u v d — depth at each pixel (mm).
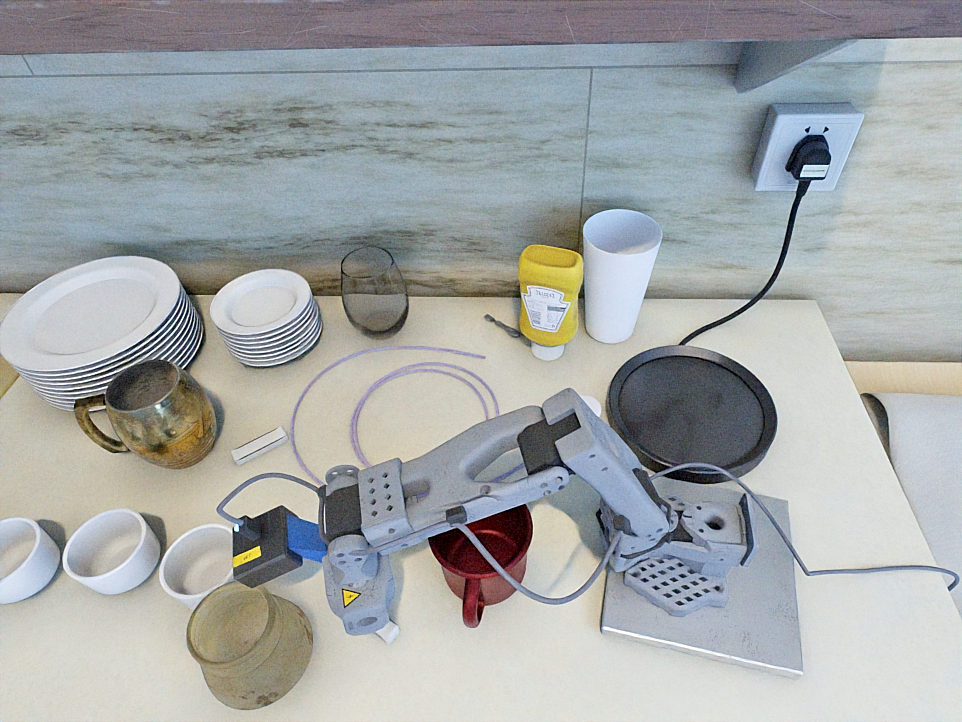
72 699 506
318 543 442
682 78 618
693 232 753
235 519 410
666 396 683
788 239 688
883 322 845
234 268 837
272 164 715
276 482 643
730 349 750
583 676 503
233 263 831
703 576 526
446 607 546
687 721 478
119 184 747
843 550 569
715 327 777
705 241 762
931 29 350
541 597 361
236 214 771
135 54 630
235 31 371
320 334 795
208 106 667
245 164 717
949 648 508
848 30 352
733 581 538
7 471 665
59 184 752
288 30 369
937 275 781
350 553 372
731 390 685
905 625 522
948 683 490
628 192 717
